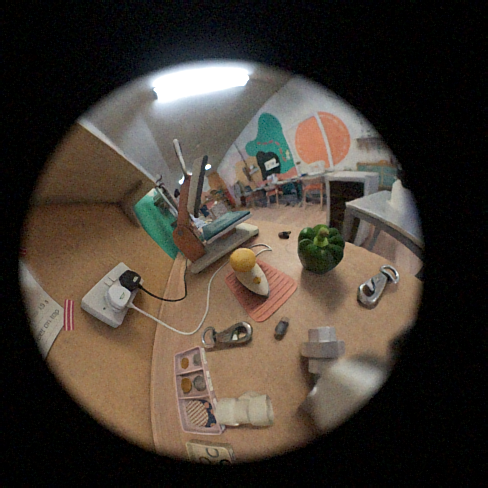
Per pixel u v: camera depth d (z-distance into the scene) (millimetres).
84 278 92
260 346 115
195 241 376
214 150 2419
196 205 252
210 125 1106
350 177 284
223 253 351
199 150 2028
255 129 1361
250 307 171
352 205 158
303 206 1829
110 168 115
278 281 179
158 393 70
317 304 108
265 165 2263
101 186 135
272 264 222
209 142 1810
